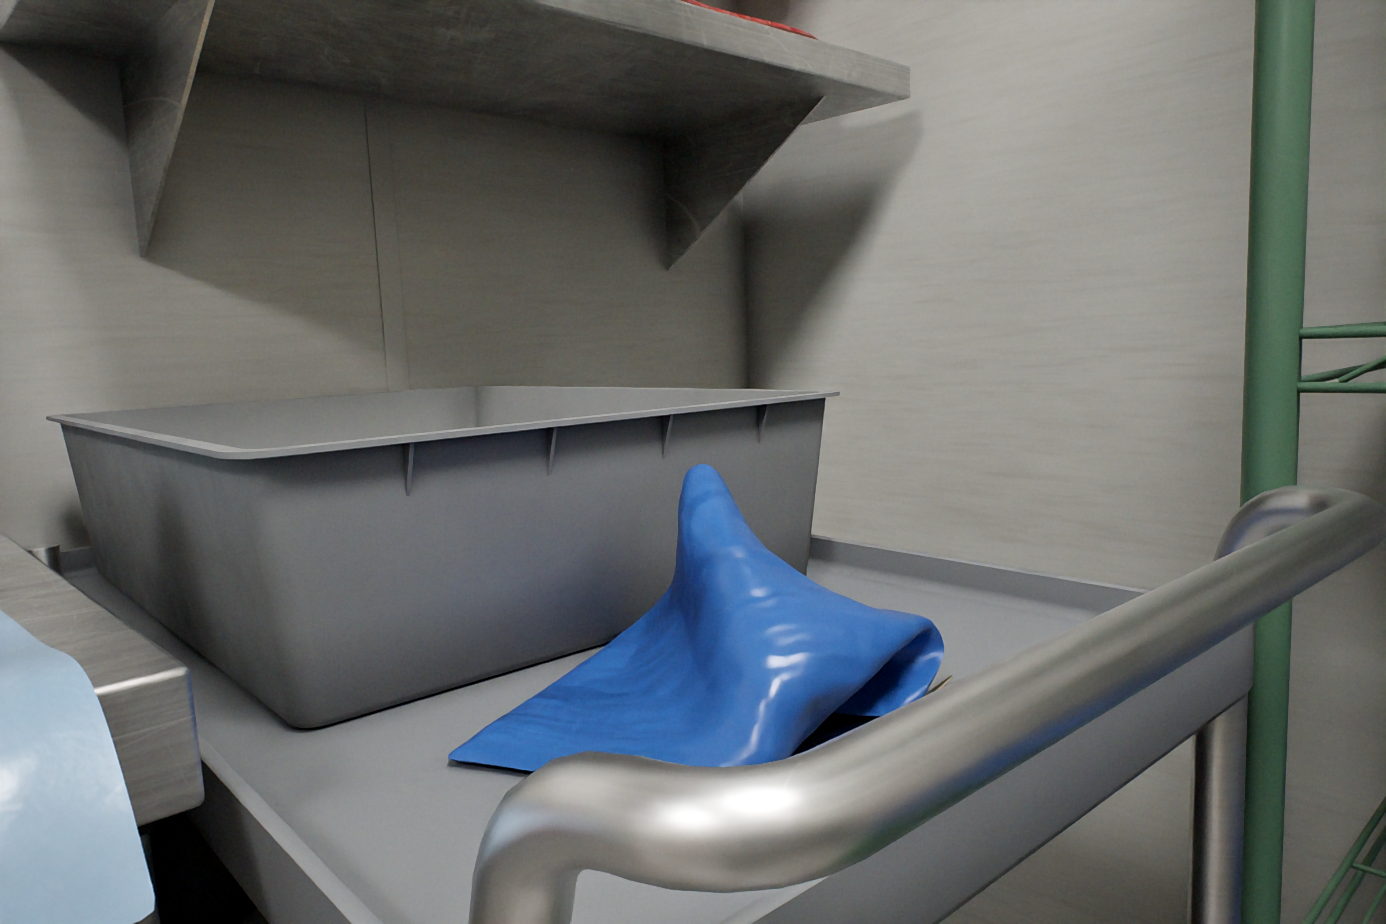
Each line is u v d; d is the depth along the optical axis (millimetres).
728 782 170
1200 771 485
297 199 926
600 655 492
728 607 393
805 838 166
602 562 518
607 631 529
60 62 788
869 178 1188
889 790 177
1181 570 971
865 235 1202
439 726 428
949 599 594
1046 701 214
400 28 765
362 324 978
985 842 312
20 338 781
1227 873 484
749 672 369
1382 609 849
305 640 416
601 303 1187
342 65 856
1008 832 321
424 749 404
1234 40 881
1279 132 468
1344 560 356
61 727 273
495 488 466
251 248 900
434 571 452
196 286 869
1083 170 995
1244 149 885
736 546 413
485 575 471
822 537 688
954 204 1108
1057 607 554
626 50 847
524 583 487
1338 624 876
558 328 1145
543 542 491
